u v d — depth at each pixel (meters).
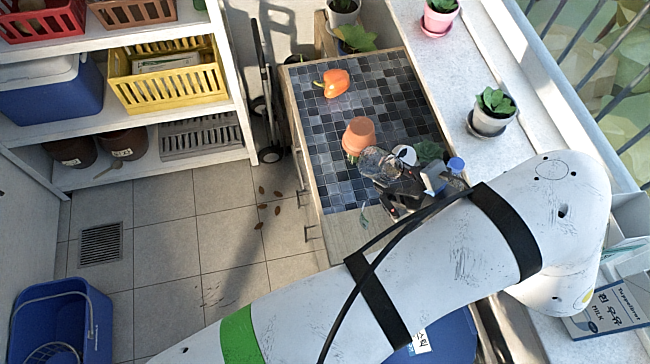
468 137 0.930
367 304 0.368
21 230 1.648
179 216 1.945
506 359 1.095
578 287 0.445
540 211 0.373
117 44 1.273
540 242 0.372
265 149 1.977
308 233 1.907
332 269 0.411
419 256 0.385
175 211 1.957
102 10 1.302
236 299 1.762
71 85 1.443
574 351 0.717
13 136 1.554
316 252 1.658
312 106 1.224
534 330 0.740
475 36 1.069
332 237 1.029
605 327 0.640
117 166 1.932
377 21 1.623
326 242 1.023
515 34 0.998
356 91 1.252
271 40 1.862
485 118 0.864
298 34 1.865
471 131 0.937
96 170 1.923
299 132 1.181
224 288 1.785
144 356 1.654
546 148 0.896
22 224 1.662
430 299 0.375
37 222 1.766
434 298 0.376
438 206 0.345
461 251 0.375
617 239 0.579
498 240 0.371
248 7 1.684
